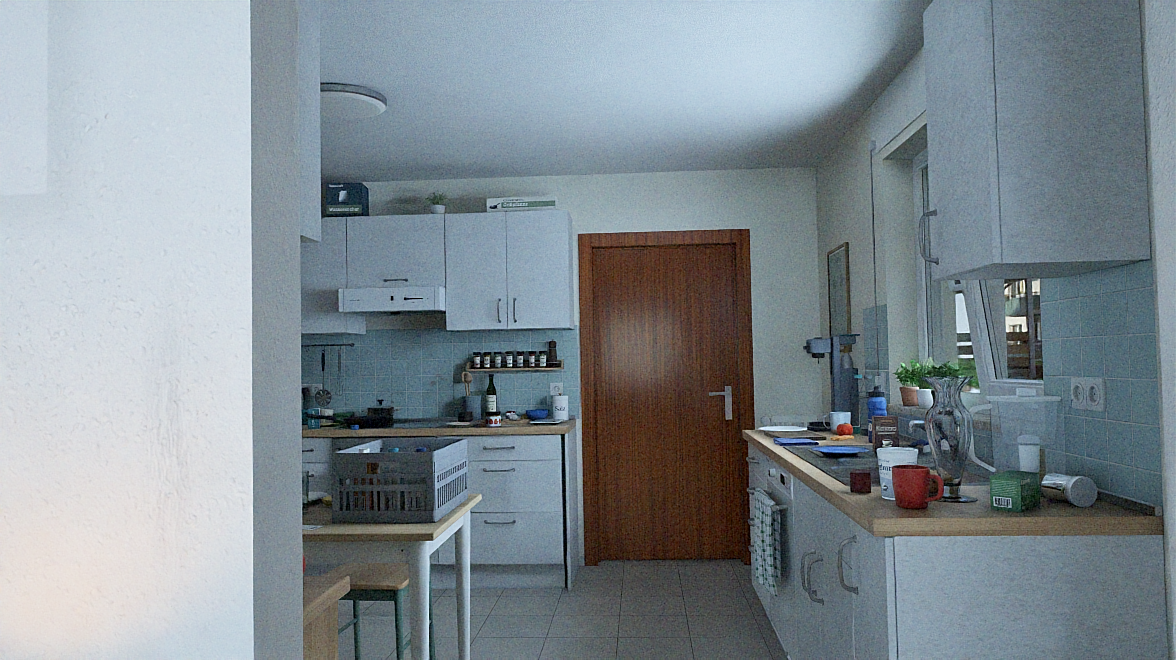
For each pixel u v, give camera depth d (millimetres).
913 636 1763
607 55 3158
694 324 5184
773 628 3779
